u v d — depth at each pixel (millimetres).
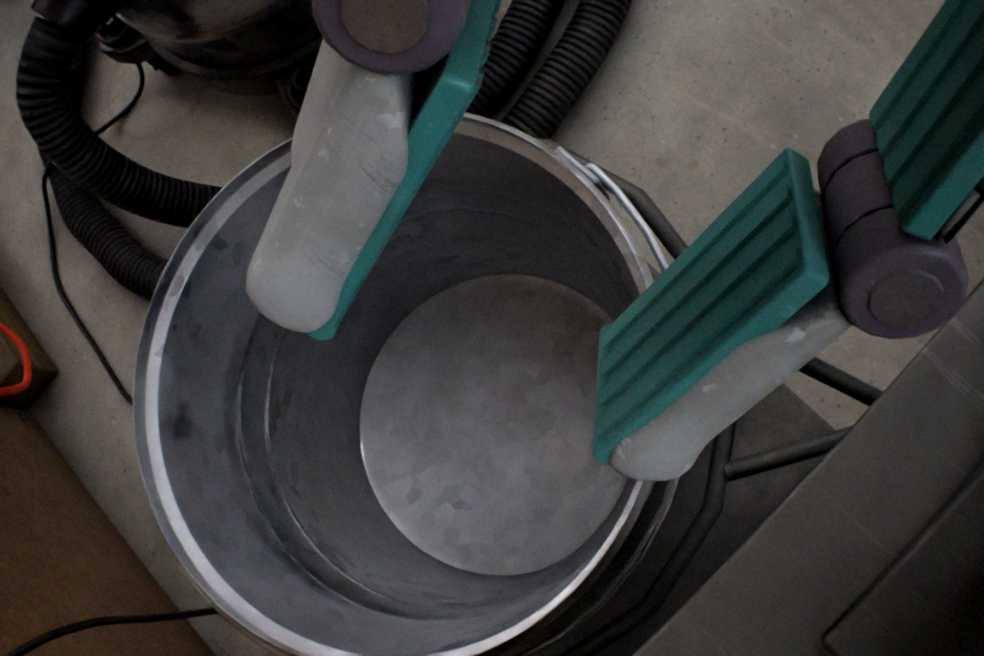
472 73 102
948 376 245
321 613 493
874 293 111
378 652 452
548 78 1153
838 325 118
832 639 232
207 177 1333
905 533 242
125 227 1360
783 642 246
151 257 1285
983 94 96
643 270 427
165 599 1233
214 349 538
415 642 468
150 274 1267
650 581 658
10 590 999
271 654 1198
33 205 1418
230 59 1158
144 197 1156
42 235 1403
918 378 247
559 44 1163
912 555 230
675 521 659
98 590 1132
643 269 427
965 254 1044
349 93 103
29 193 1424
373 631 485
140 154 1373
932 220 105
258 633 458
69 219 1324
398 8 93
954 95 102
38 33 1013
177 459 504
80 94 1426
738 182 1129
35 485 1209
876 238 110
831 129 1107
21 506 1146
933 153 103
